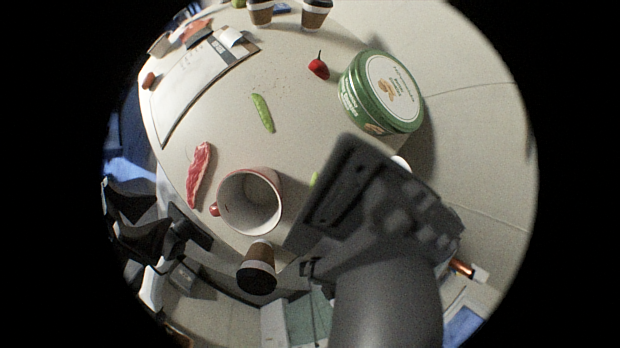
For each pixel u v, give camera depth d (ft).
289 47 0.549
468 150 0.618
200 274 2.604
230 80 0.506
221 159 0.595
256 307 3.343
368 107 0.542
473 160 0.605
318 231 0.200
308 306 2.789
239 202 0.542
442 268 1.335
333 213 0.173
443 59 0.292
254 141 0.635
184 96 0.394
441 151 0.973
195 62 0.332
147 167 1.503
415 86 0.573
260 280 0.419
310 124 0.700
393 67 0.506
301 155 0.719
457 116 0.548
